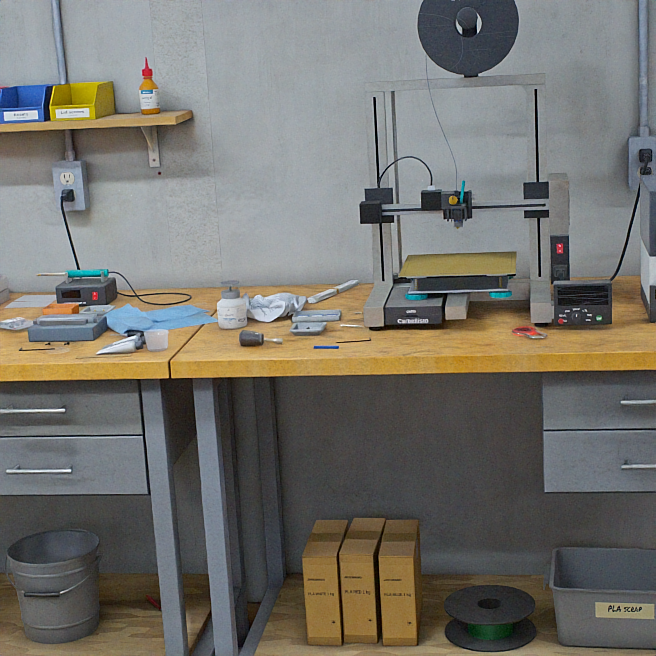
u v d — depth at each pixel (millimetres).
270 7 3147
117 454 2772
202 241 3300
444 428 3328
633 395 2598
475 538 3384
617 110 3095
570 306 2689
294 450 3394
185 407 3089
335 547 3039
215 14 3168
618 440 2622
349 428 3361
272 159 3230
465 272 2809
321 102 3183
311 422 3371
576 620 2950
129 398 2740
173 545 2798
